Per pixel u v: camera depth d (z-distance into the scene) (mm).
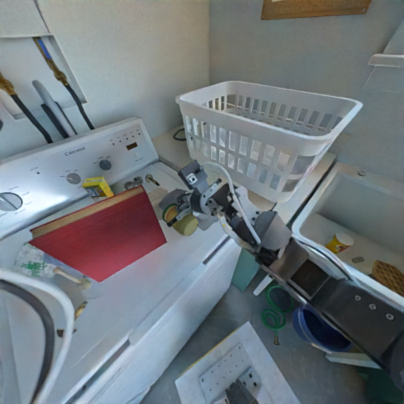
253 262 816
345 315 197
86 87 652
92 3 555
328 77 676
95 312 353
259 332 1050
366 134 691
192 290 456
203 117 576
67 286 391
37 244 249
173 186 632
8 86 469
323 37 625
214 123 556
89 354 308
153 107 889
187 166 291
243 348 650
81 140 573
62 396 274
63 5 515
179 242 464
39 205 540
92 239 303
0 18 452
